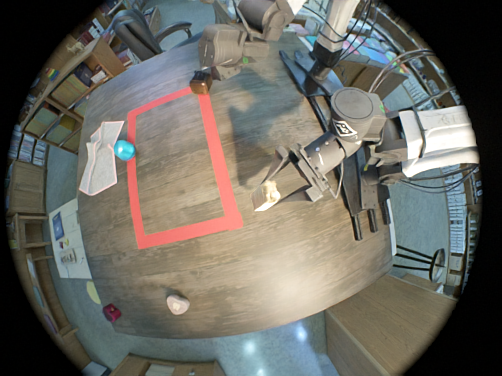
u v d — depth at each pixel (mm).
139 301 361
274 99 428
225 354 1092
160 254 379
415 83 1221
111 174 403
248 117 420
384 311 708
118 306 355
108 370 897
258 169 403
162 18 1690
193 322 356
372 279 365
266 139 412
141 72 455
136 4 1517
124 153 355
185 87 437
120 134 421
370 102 123
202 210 392
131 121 425
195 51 462
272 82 437
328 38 233
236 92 431
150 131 419
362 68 905
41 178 1182
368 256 374
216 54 165
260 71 443
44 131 673
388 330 524
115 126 423
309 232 385
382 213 385
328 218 389
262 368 1061
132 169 406
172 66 453
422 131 108
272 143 411
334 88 398
